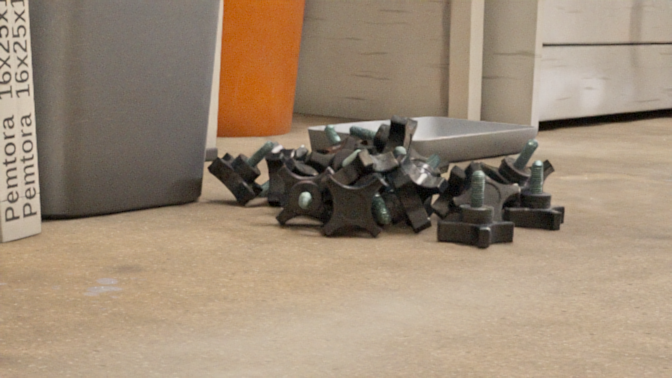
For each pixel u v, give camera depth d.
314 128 1.530
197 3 1.111
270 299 0.801
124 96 1.063
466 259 0.947
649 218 1.162
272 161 1.142
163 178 1.112
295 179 1.052
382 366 0.665
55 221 1.036
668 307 0.820
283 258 0.926
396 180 1.032
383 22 1.955
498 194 1.046
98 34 1.032
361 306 0.792
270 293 0.817
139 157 1.087
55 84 1.018
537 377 0.656
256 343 0.699
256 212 1.114
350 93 1.999
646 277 0.908
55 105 1.021
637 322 0.778
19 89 0.946
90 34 1.026
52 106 1.021
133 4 1.055
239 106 1.671
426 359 0.681
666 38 2.176
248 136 1.686
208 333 0.716
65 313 0.747
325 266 0.904
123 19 1.050
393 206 1.041
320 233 1.028
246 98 1.673
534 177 1.094
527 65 1.827
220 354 0.675
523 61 1.830
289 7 1.692
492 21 1.852
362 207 1.012
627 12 2.056
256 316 0.757
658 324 0.775
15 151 0.940
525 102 1.833
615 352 0.709
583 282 0.884
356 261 0.925
